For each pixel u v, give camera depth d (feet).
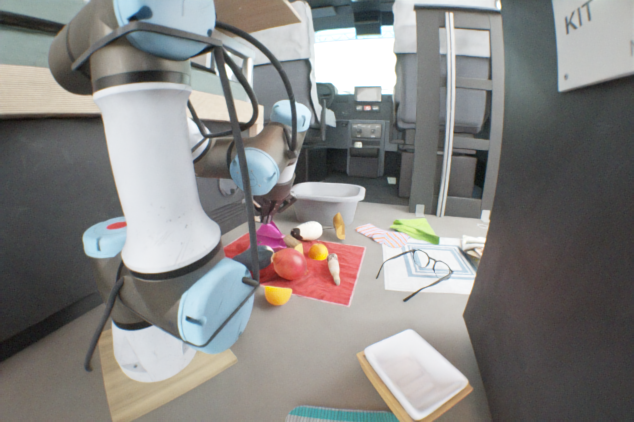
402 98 3.676
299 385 0.813
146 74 0.366
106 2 0.271
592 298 0.276
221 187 2.164
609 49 0.220
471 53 2.920
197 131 0.921
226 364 0.858
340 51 27.883
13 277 0.579
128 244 0.475
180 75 0.436
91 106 0.874
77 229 0.936
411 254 2.001
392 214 3.193
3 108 0.470
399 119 4.000
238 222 2.631
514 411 0.383
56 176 0.812
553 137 0.461
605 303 0.240
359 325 1.184
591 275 0.293
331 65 28.689
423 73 2.778
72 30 0.323
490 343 0.648
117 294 0.576
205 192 1.992
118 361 0.666
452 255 1.939
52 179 0.792
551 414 0.261
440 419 0.608
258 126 2.520
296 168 4.706
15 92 0.504
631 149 0.217
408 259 1.910
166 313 0.495
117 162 0.408
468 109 3.338
